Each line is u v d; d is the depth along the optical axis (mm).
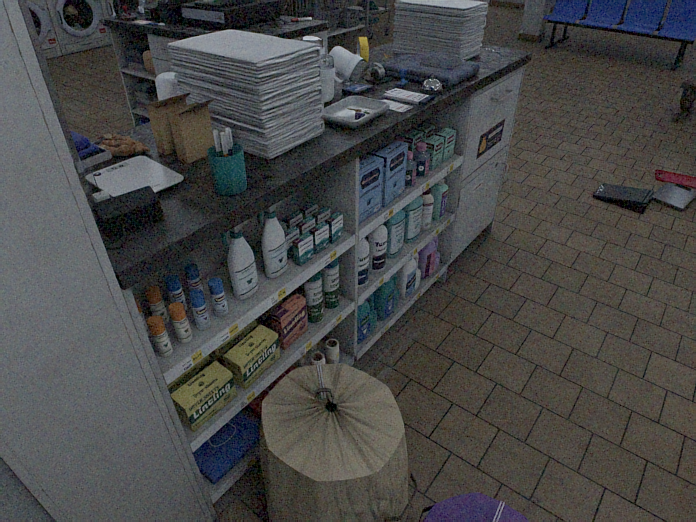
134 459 1114
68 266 806
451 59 1869
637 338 2188
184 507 1354
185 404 1272
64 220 771
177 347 1186
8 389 796
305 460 1125
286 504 1231
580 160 3756
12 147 667
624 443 1751
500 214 3090
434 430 1815
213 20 2761
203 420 1340
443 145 1969
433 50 2121
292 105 1274
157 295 1194
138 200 1003
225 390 1368
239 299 1325
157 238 983
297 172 1222
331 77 1601
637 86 5409
